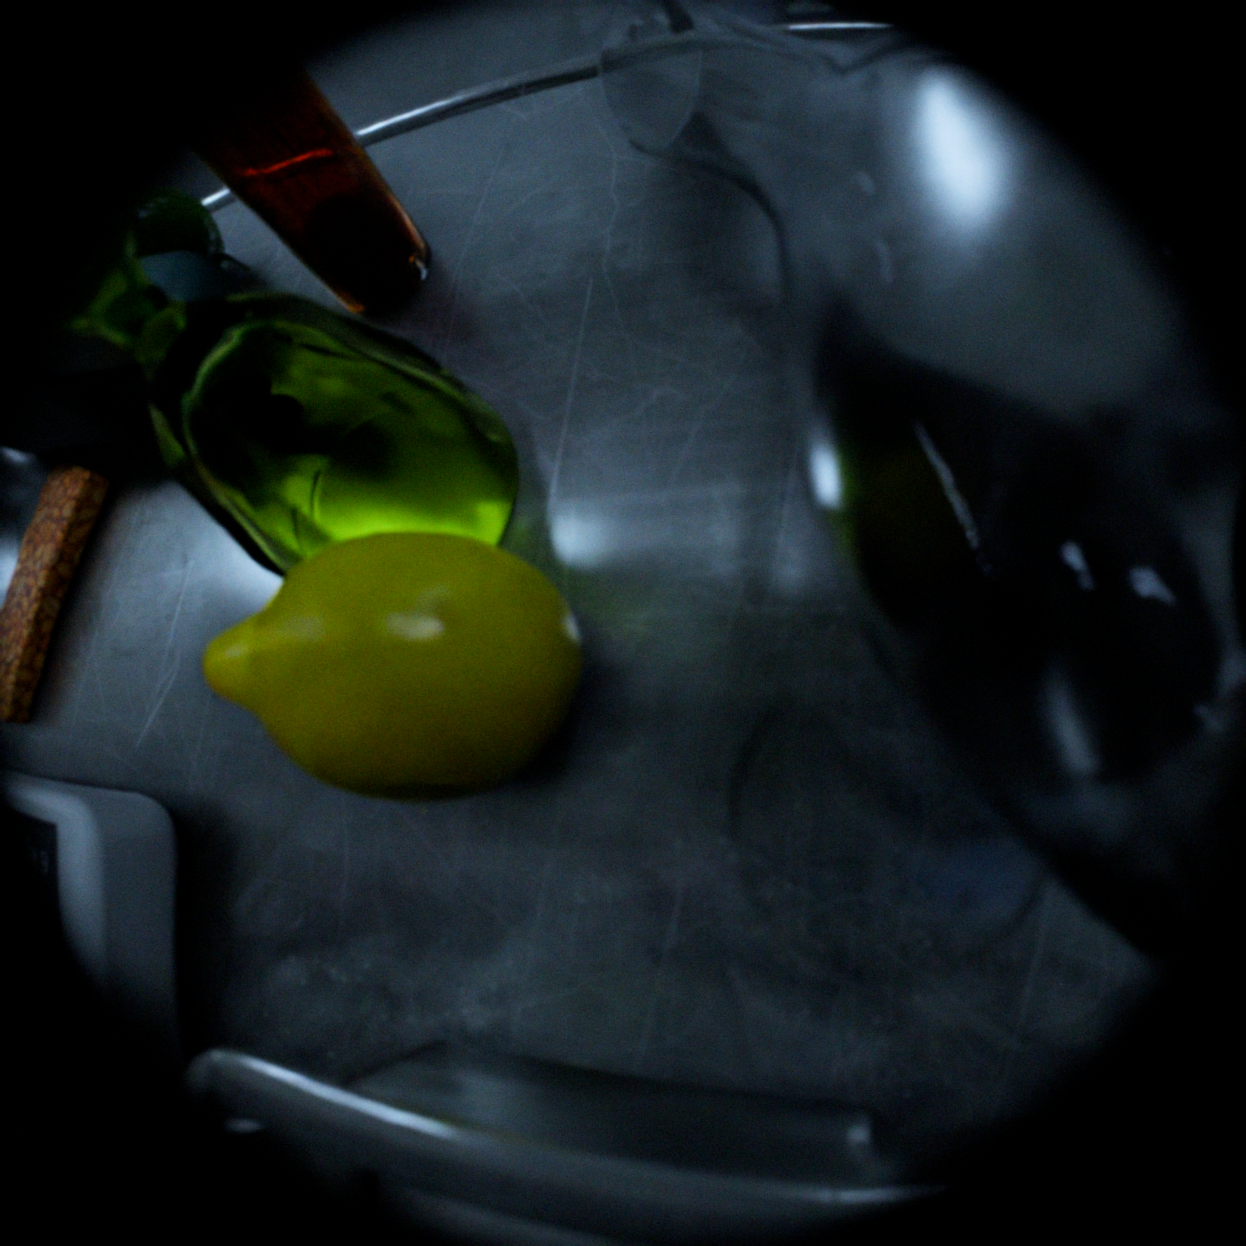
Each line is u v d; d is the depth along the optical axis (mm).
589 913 140
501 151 213
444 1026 141
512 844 148
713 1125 103
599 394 173
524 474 173
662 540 157
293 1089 81
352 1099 79
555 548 165
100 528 223
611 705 150
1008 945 116
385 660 100
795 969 126
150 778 185
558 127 209
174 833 164
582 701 152
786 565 147
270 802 169
